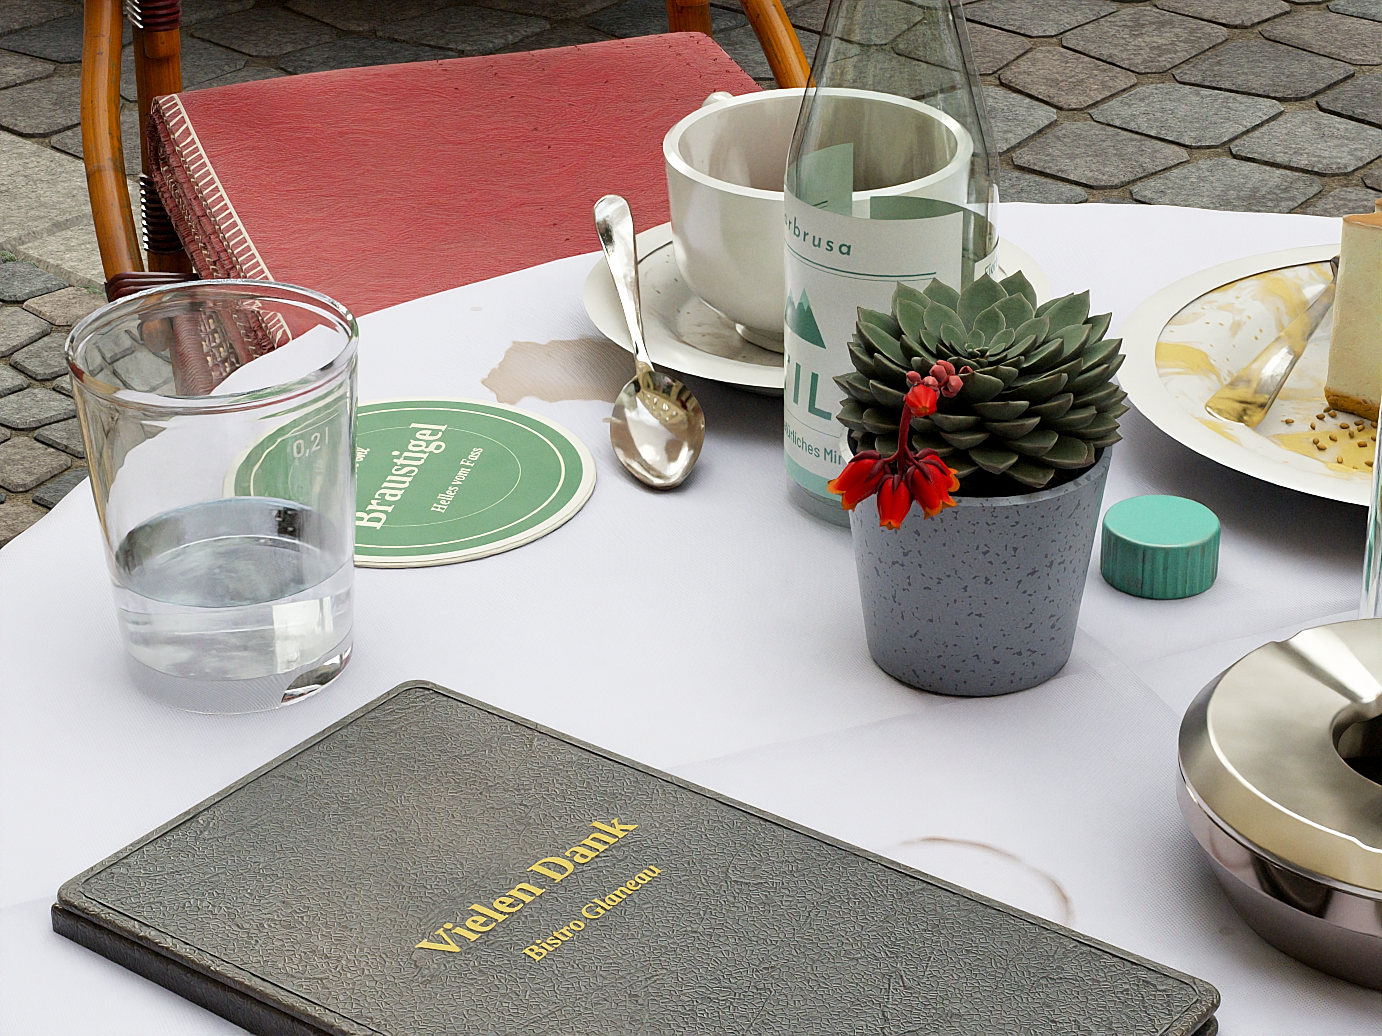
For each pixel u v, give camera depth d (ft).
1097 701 2.679
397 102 5.937
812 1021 2.229
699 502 3.007
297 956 2.297
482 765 2.535
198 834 2.443
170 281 5.765
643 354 3.124
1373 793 2.320
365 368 3.254
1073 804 2.540
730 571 2.887
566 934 2.322
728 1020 2.229
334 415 2.585
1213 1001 2.253
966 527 2.585
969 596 2.624
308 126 5.851
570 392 3.225
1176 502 2.880
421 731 2.582
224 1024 2.290
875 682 2.711
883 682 2.711
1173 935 2.381
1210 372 3.130
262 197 5.607
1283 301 3.268
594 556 2.915
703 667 2.736
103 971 2.342
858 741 2.627
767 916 2.346
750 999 2.252
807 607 2.827
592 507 3.000
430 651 2.765
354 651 2.767
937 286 2.725
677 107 5.887
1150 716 2.657
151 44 6.084
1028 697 2.687
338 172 5.693
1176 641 2.766
